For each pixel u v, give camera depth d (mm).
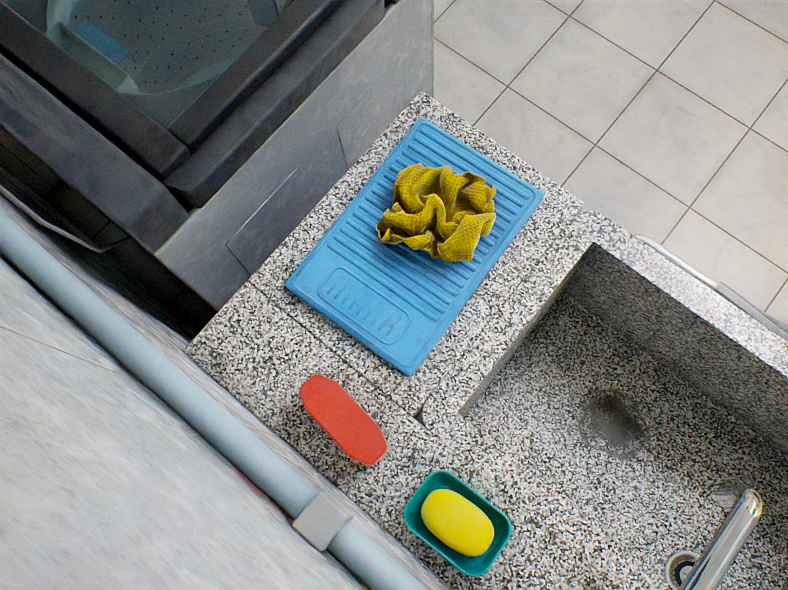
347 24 887
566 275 886
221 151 842
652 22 1911
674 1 1927
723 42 1882
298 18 862
